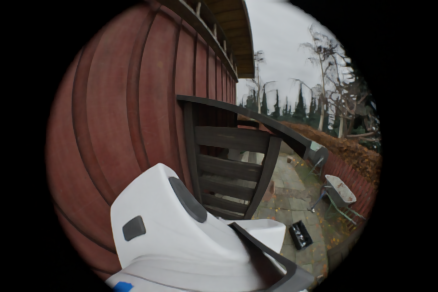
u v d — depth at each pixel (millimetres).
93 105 71
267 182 346
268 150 302
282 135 457
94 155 105
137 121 226
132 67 130
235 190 458
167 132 344
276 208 1251
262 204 1407
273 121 228
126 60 92
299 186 1611
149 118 252
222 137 381
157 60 182
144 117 233
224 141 384
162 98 277
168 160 373
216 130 381
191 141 434
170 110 350
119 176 175
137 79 169
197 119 425
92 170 98
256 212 1268
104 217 97
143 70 161
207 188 542
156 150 307
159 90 252
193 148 444
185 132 429
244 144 353
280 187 1737
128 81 144
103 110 103
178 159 459
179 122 395
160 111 287
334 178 821
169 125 366
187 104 368
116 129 154
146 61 150
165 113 311
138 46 95
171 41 173
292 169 2364
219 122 868
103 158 126
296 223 765
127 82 143
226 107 273
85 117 62
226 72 847
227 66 687
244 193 441
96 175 110
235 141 364
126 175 198
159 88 248
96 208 82
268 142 305
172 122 378
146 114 237
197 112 413
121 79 114
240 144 360
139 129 240
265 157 328
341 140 915
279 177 2092
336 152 1155
